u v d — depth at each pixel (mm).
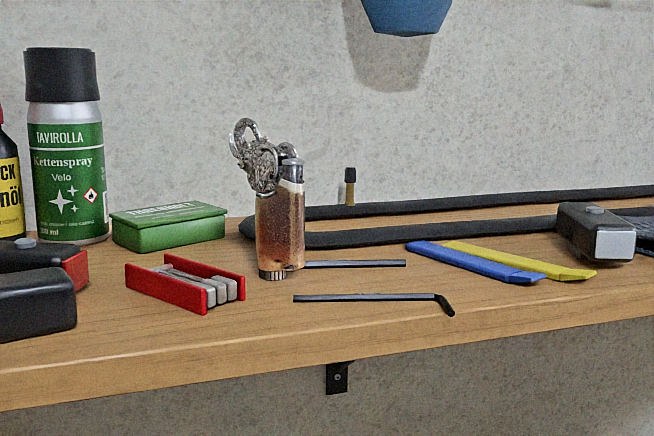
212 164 589
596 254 443
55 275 337
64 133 476
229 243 513
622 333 805
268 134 600
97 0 529
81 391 311
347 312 370
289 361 344
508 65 668
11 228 483
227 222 582
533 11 664
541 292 406
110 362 312
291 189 400
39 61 465
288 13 582
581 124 715
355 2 600
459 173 677
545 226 549
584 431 821
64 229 491
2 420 577
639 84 729
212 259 470
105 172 515
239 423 656
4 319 319
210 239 519
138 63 550
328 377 674
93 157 493
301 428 682
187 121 574
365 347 358
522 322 391
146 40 548
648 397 846
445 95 652
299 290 406
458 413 747
